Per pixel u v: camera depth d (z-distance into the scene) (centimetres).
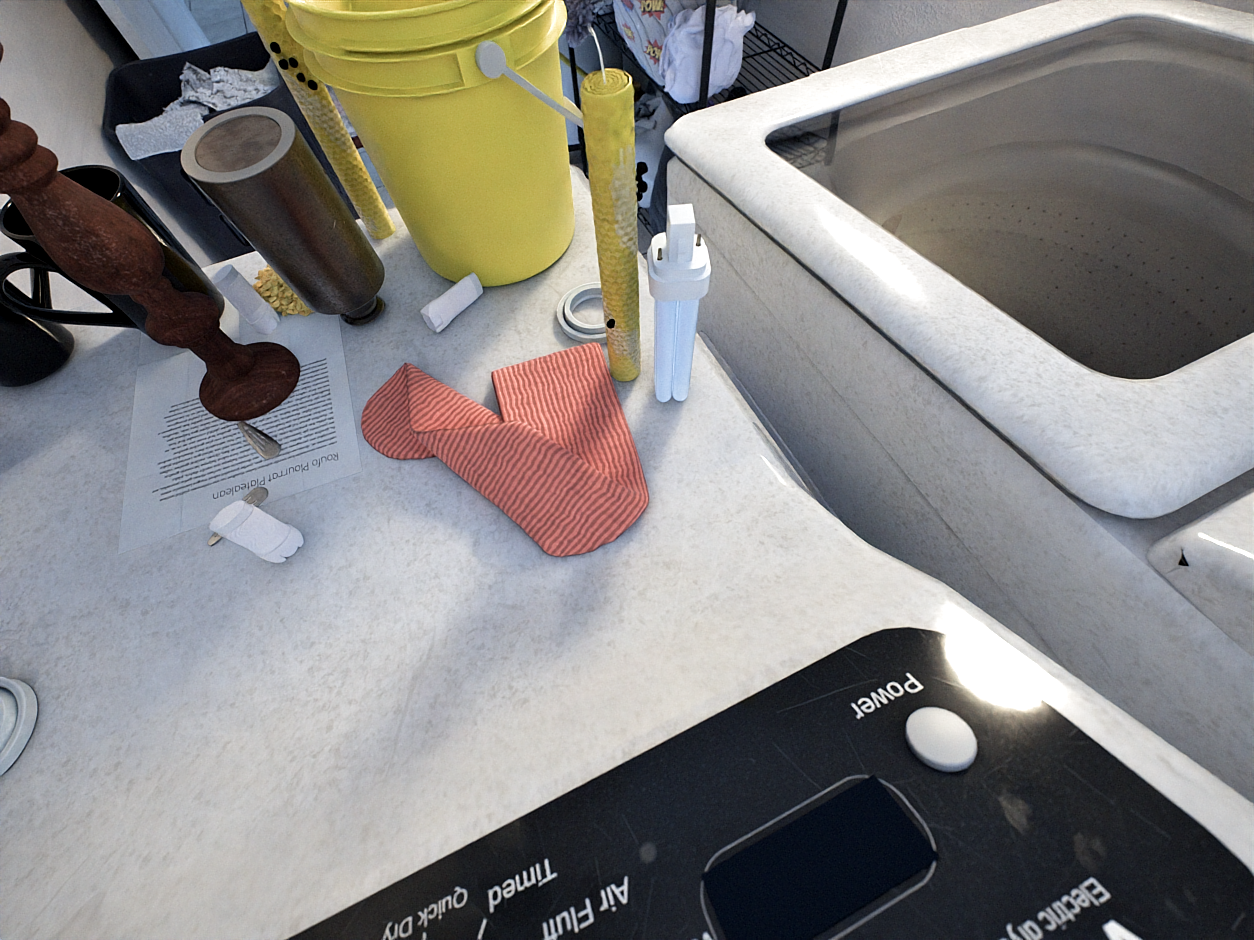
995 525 33.9
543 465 32.9
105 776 28.2
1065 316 81.5
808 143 55.3
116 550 35.1
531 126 35.7
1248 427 27.9
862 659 21.9
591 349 39.6
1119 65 59.8
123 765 28.5
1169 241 66.8
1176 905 13.7
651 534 33.5
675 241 26.7
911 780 17.7
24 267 35.0
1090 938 13.6
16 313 35.8
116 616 32.9
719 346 62.9
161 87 142.0
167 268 39.5
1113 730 17.6
